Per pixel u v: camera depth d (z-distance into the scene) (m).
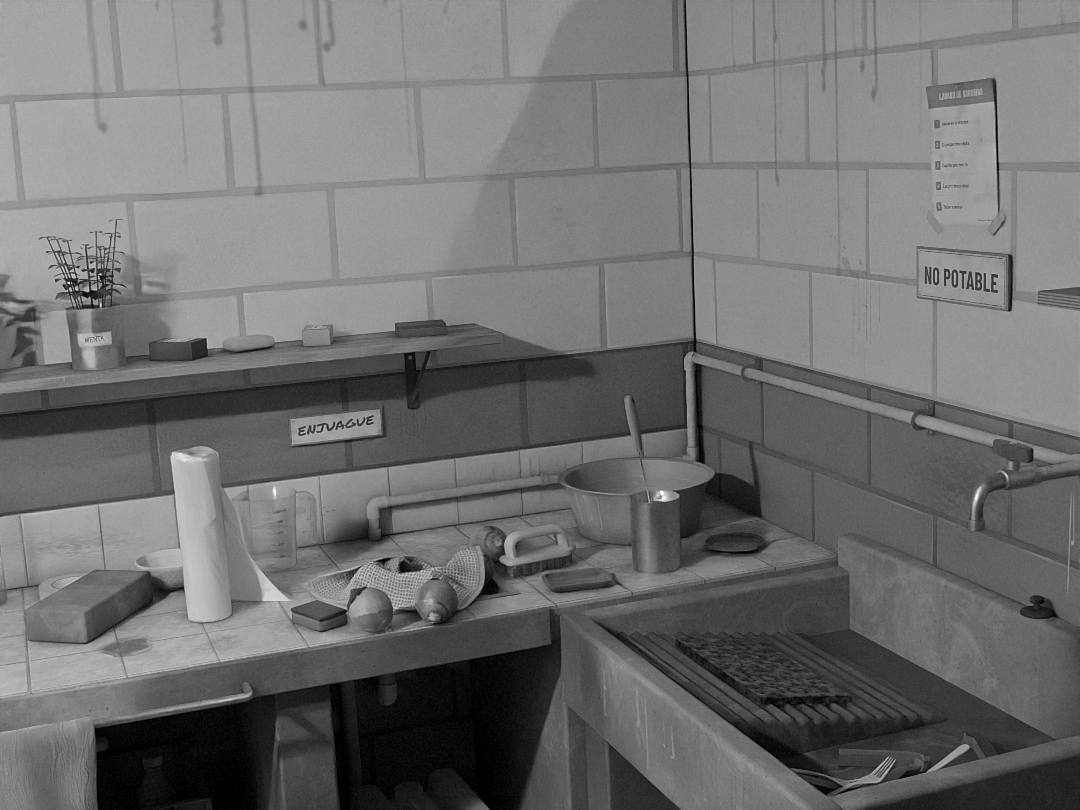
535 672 2.765
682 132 3.187
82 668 2.352
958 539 2.427
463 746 3.226
